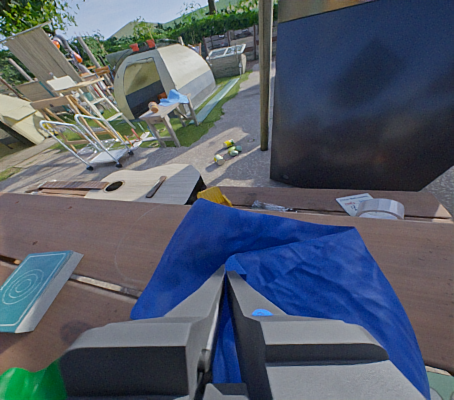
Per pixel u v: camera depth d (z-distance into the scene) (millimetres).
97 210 266
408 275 135
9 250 236
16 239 250
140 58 2665
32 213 292
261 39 948
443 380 95
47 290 168
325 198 558
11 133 2823
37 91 4292
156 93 3917
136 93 3349
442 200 927
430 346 107
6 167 2526
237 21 6036
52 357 138
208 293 74
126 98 3163
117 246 208
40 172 2175
